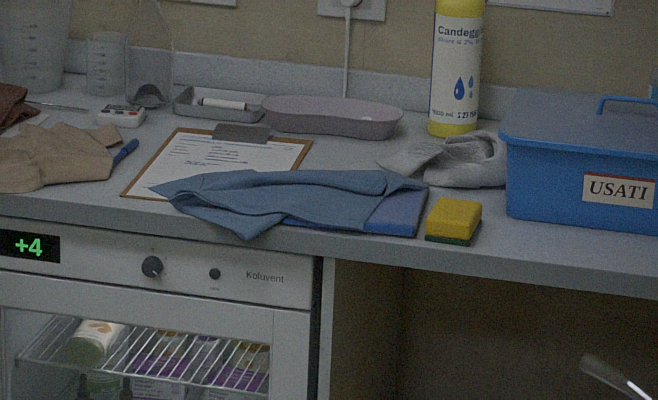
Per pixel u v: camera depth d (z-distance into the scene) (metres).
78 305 2.670
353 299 2.721
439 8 2.866
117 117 2.910
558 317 3.135
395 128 2.968
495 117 3.026
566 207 2.571
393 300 3.092
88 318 2.678
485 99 3.020
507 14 2.979
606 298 3.102
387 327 3.063
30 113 2.927
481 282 3.148
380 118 2.952
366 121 2.872
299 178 2.596
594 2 2.934
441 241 2.498
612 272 2.428
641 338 3.111
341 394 2.715
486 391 3.215
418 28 3.023
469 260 2.472
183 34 3.128
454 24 2.860
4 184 2.624
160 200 2.608
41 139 2.738
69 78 3.157
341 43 3.065
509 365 3.187
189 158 2.778
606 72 2.971
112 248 2.625
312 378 2.652
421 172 2.771
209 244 2.586
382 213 2.548
